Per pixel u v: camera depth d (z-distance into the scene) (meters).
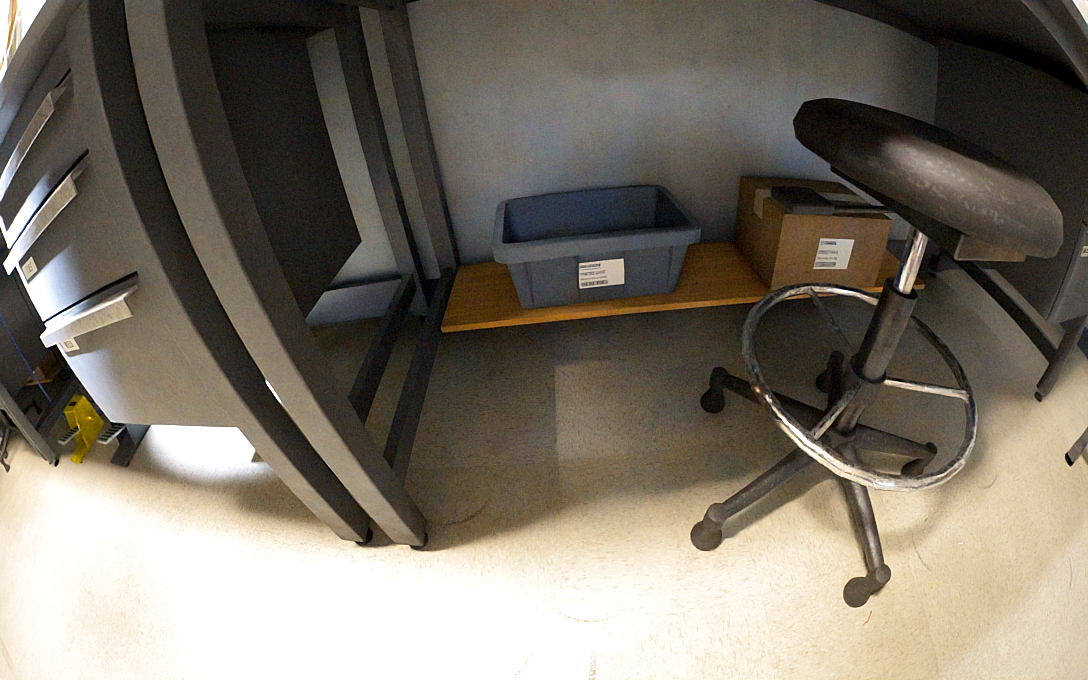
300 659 0.450
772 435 0.694
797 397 0.751
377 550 0.619
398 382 0.955
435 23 0.703
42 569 0.408
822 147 0.283
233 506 0.693
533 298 0.813
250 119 0.438
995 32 0.222
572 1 0.677
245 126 0.430
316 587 0.559
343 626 0.505
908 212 0.260
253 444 0.433
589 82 0.798
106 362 0.355
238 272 0.279
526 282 0.784
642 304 0.805
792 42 0.677
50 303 0.285
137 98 0.202
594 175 0.942
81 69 0.129
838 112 0.263
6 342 0.595
